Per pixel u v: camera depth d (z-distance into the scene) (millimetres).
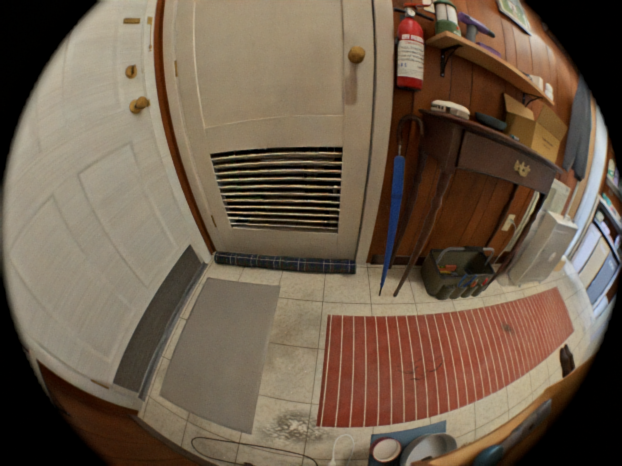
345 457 303
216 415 411
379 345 649
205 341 659
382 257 961
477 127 307
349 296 858
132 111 403
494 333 553
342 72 486
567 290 470
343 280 934
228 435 355
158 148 596
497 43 208
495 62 228
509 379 332
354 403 474
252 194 842
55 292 154
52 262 161
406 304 793
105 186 377
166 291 697
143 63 342
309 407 476
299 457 311
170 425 316
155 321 598
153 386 434
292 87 537
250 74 509
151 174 591
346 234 908
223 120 627
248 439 355
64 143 162
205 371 551
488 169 375
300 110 589
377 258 970
